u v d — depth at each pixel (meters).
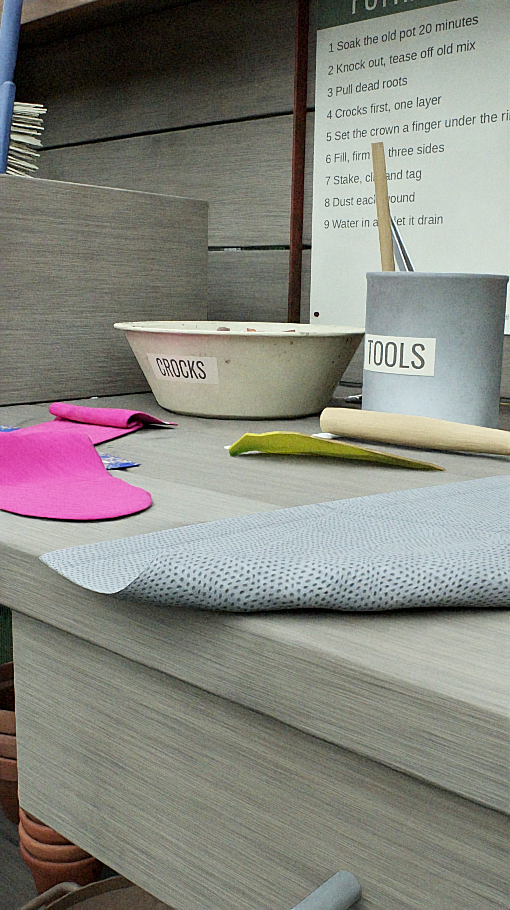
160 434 0.617
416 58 0.860
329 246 0.955
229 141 1.033
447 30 0.835
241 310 1.053
